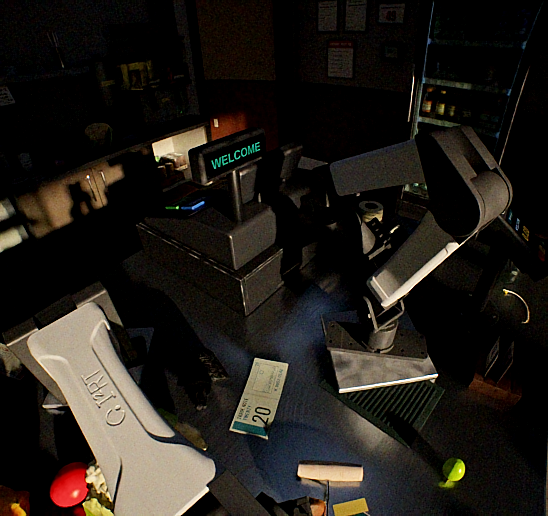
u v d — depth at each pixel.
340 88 3.064
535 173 2.349
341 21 2.676
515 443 0.456
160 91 2.119
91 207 1.878
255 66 3.518
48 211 1.665
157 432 0.179
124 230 2.134
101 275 0.859
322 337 0.667
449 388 0.550
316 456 0.472
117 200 2.011
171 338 0.676
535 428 0.472
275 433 0.506
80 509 0.406
